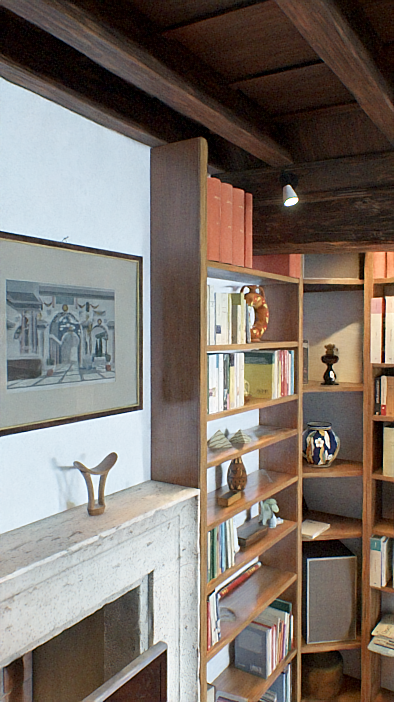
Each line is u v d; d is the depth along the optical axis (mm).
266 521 2390
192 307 1776
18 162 1409
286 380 2373
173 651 1723
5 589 1183
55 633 1343
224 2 1197
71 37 1144
